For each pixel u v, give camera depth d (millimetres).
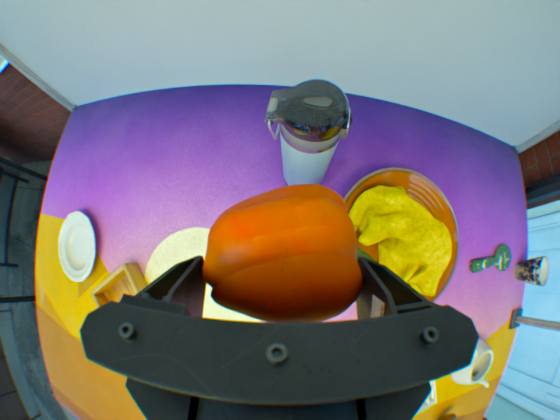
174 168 498
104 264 466
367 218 382
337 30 328
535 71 181
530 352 399
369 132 491
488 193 449
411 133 487
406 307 85
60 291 457
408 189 415
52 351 417
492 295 399
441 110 469
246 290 95
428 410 352
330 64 425
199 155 500
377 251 430
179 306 58
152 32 335
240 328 50
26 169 919
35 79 340
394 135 487
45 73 350
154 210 483
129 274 407
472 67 290
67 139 551
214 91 532
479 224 437
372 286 96
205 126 513
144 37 345
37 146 1141
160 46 382
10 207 1230
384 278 106
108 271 462
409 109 500
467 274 418
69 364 410
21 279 1297
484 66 269
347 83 476
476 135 480
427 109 486
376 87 465
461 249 431
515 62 204
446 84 375
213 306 440
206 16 313
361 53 373
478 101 376
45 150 1245
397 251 345
